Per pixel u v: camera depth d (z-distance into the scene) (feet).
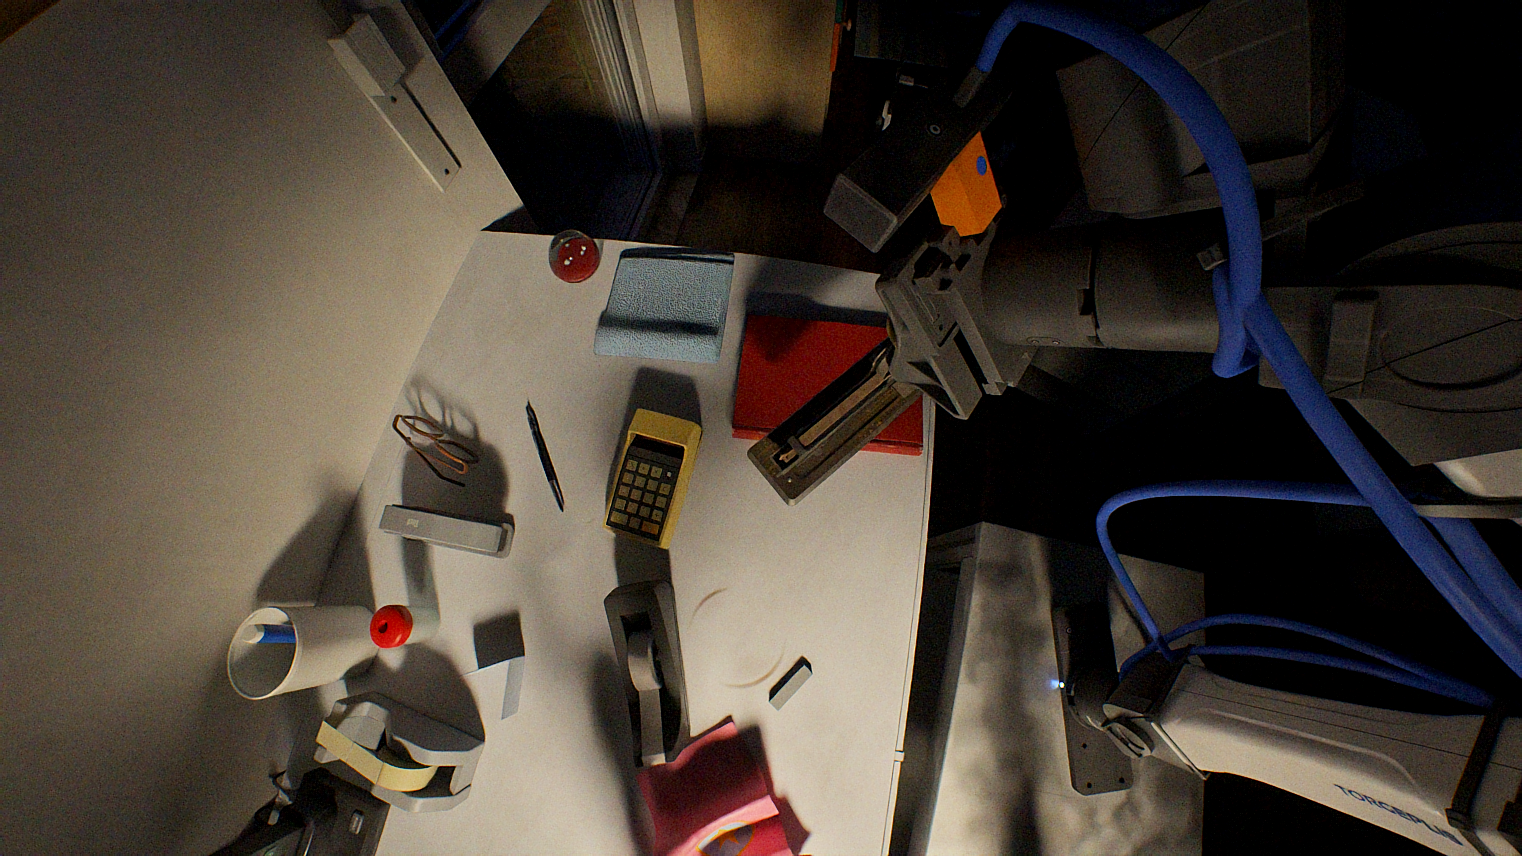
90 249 0.774
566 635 1.423
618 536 1.539
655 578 1.491
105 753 0.873
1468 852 0.455
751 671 1.386
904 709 1.336
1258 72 0.304
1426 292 0.253
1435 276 0.252
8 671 0.717
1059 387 4.020
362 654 1.320
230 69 0.946
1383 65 5.642
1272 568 3.723
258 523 1.222
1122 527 3.916
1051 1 0.390
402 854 1.171
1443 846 0.489
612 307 1.827
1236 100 0.327
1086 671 1.398
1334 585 3.638
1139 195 0.418
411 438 1.669
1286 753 0.678
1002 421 4.308
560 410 1.703
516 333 1.828
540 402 1.716
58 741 0.792
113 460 0.863
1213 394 3.024
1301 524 3.863
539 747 1.297
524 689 1.359
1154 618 1.507
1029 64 6.502
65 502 0.788
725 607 1.458
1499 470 0.275
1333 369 0.318
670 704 1.250
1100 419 3.900
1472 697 0.513
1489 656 3.328
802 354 1.698
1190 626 0.992
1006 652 1.490
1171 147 0.372
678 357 1.727
